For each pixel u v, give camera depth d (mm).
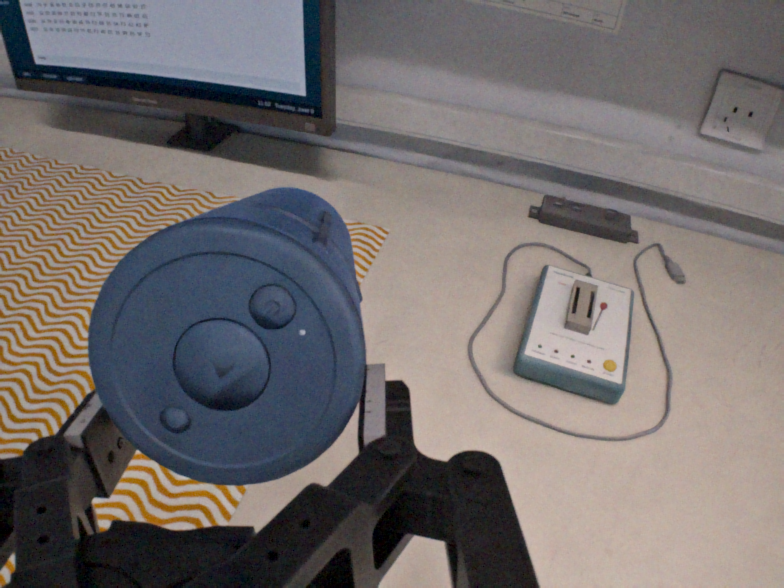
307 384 136
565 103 680
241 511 404
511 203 734
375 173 773
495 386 506
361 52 723
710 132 628
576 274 584
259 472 140
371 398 142
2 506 116
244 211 148
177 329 130
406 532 121
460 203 727
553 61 650
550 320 531
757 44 548
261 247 127
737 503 414
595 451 456
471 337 546
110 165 769
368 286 600
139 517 391
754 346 554
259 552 88
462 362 526
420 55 700
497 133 711
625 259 657
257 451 139
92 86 696
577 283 556
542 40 638
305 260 129
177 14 587
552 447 459
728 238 717
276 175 759
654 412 488
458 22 656
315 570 89
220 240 126
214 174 756
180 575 90
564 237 683
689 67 596
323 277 130
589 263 647
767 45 544
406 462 117
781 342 559
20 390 468
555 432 470
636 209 741
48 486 102
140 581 88
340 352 134
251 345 132
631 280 628
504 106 710
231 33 584
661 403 495
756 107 586
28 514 94
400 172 778
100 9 610
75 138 832
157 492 408
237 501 409
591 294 551
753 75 572
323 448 140
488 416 481
